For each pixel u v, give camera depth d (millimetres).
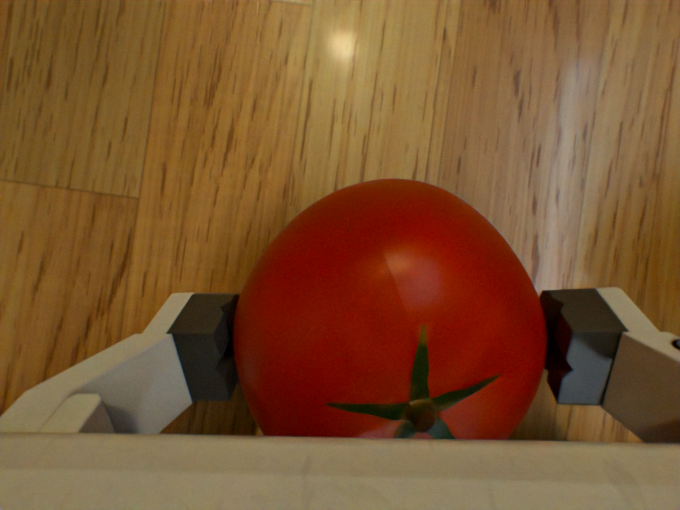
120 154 130
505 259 80
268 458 50
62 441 55
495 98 130
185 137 130
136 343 84
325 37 130
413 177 130
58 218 129
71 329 129
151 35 130
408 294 71
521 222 130
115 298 129
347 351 73
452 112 130
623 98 130
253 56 130
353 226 76
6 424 67
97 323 129
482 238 78
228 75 130
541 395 129
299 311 75
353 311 72
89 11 130
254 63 130
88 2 130
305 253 77
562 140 130
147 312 129
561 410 129
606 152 130
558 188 130
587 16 130
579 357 83
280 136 130
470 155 130
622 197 130
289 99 130
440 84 130
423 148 130
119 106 130
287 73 130
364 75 130
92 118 130
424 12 130
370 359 73
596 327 81
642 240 130
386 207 78
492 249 79
